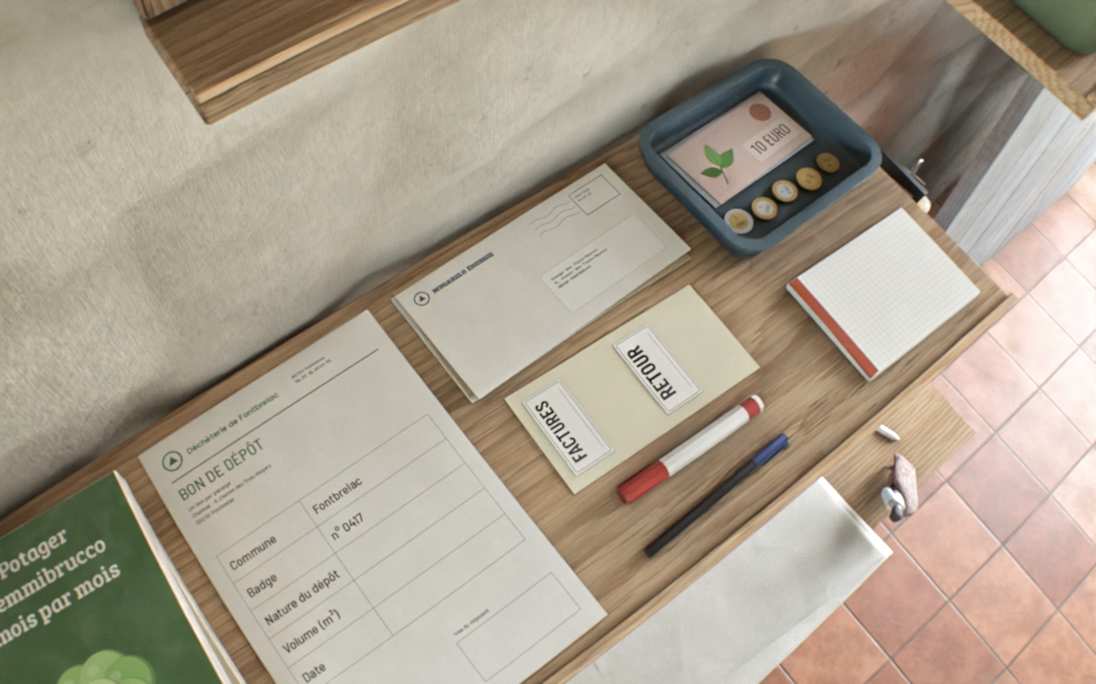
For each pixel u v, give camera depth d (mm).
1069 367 1803
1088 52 561
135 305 587
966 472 1679
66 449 646
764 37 870
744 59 879
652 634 1064
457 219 770
